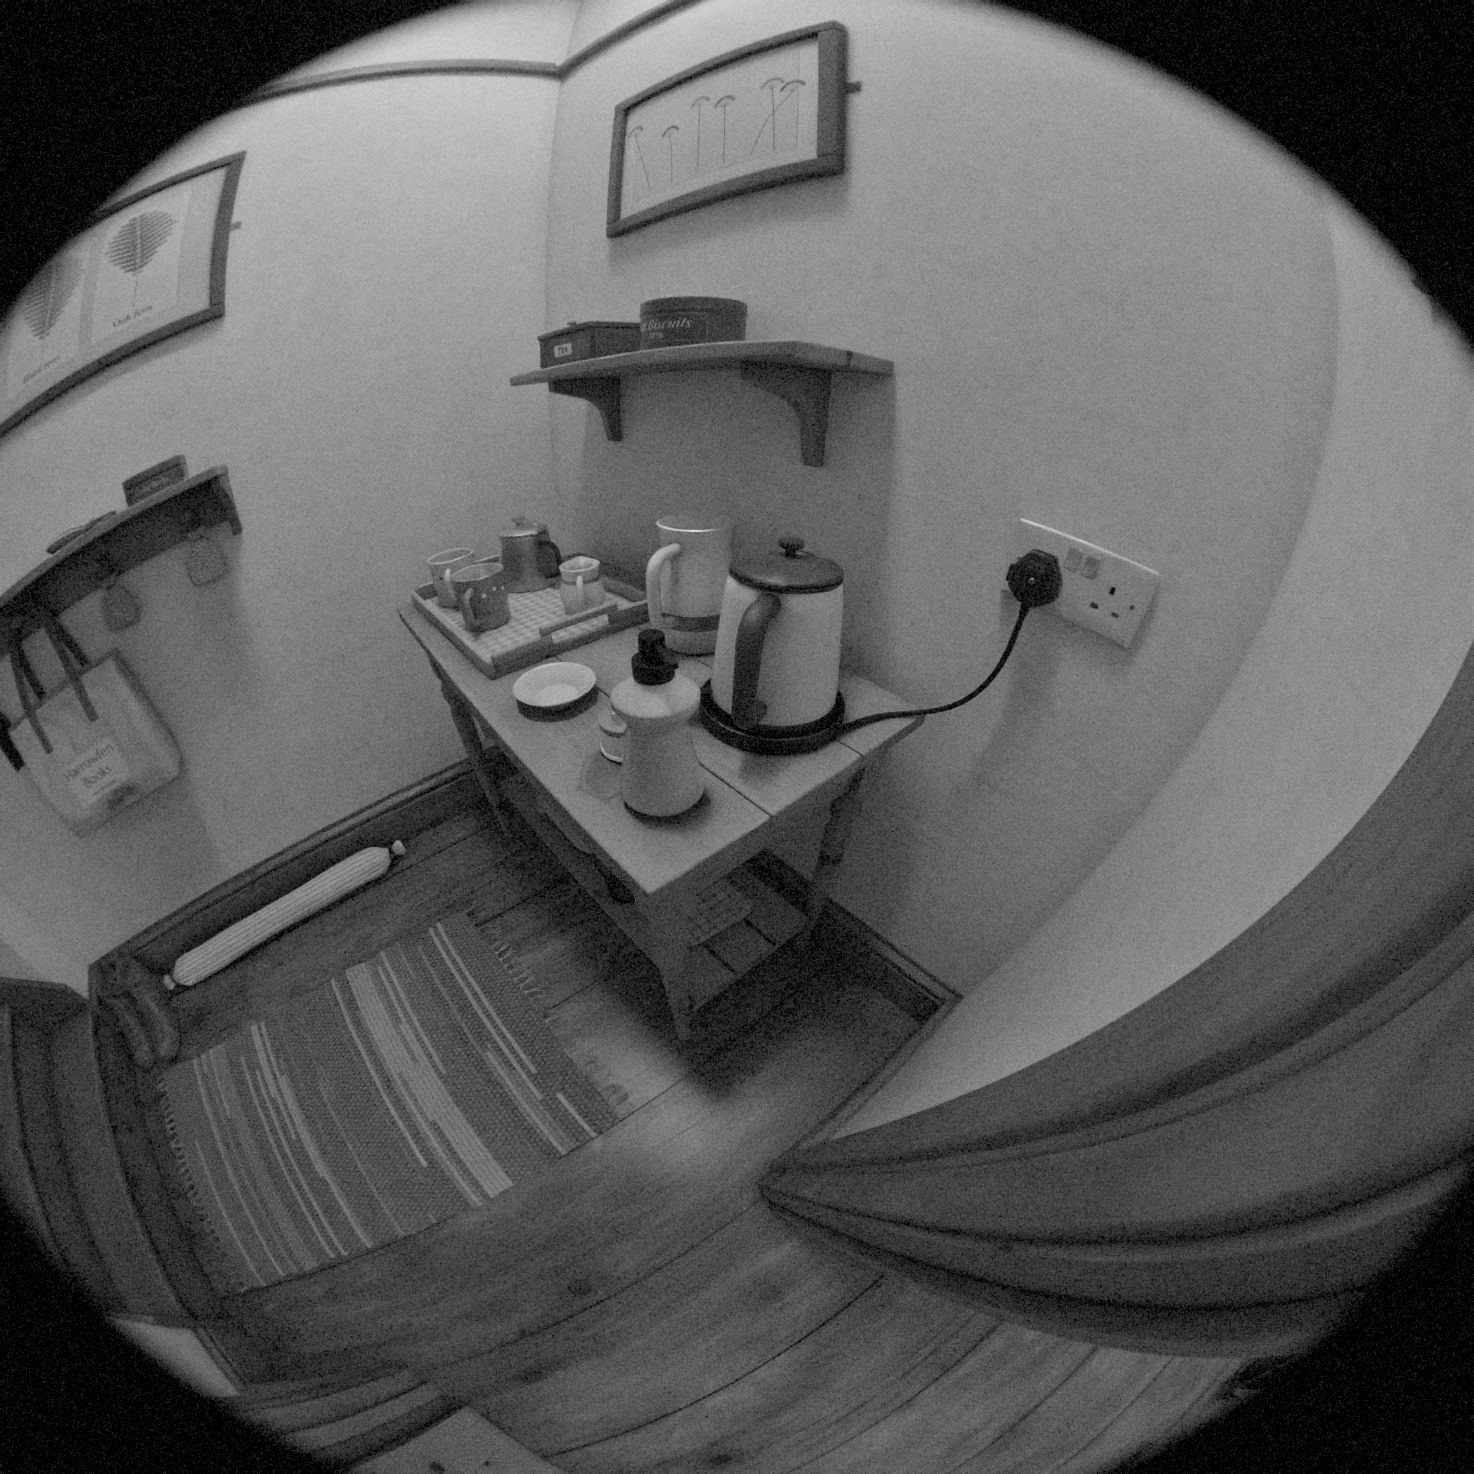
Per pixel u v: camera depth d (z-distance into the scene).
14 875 0.369
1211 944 0.134
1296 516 0.212
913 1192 0.167
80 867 0.545
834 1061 0.880
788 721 0.508
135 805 0.646
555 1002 0.956
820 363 0.370
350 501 0.738
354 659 0.929
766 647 0.459
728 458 0.647
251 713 0.804
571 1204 0.633
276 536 0.669
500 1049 0.857
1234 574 0.285
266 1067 0.702
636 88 0.223
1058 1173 0.092
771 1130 0.771
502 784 1.166
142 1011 0.658
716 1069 0.867
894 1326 0.431
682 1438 0.222
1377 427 0.066
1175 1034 0.086
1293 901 0.070
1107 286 0.212
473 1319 0.399
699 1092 0.828
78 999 0.463
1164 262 0.155
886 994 0.978
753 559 0.451
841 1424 0.243
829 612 0.448
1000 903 0.673
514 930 1.081
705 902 0.938
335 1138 0.630
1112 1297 0.051
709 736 0.545
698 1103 0.811
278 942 0.957
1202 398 0.222
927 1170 0.187
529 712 0.570
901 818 0.753
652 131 0.297
